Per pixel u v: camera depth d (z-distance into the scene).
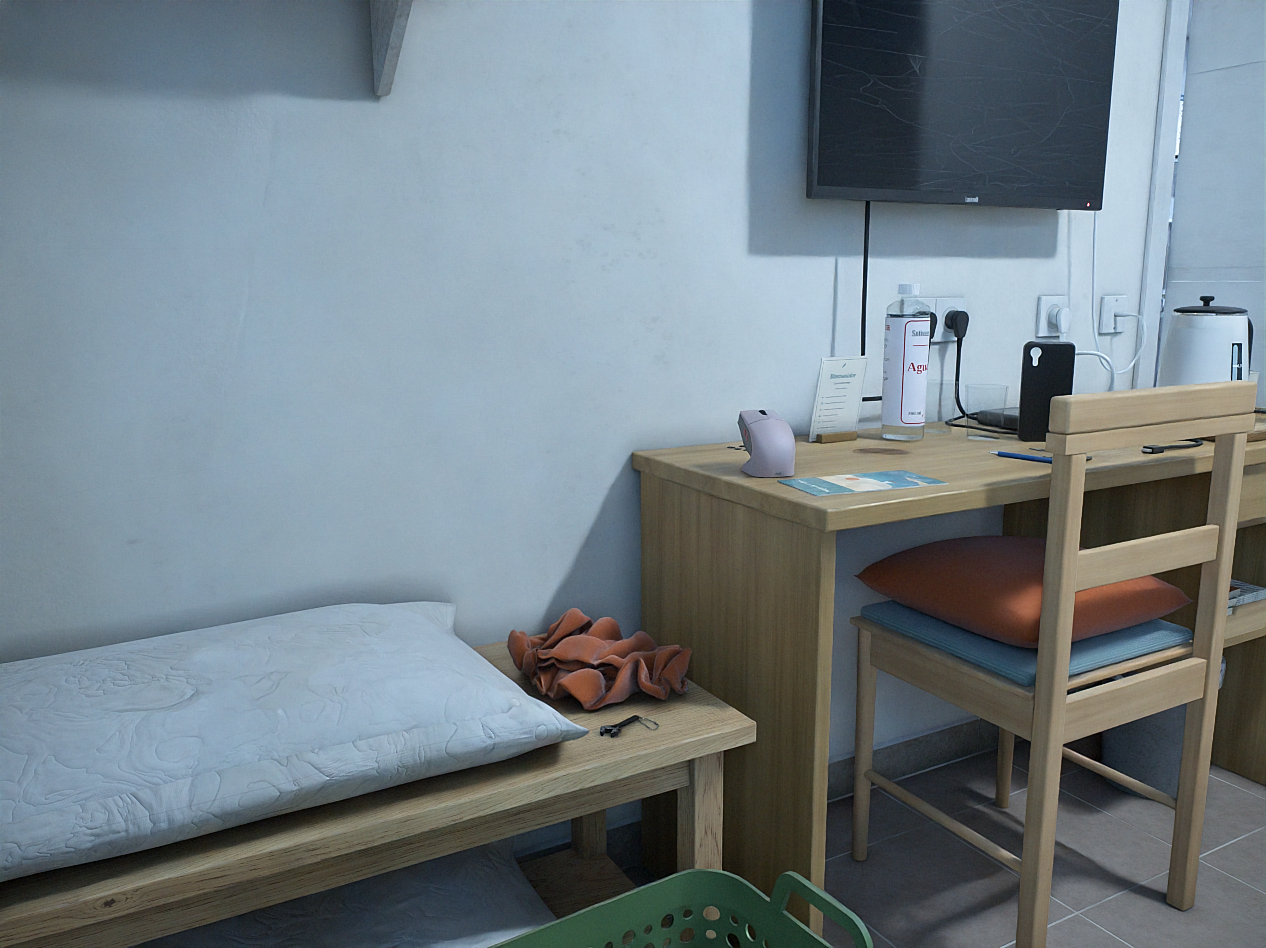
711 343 1.712
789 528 1.327
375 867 1.113
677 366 1.687
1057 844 1.860
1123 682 1.496
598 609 1.690
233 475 1.370
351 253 1.398
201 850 1.008
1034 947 1.472
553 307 1.560
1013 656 1.503
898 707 2.084
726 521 1.456
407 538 1.506
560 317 1.568
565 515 1.630
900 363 1.728
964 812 1.973
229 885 0.994
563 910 1.510
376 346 1.436
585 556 1.660
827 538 1.275
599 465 1.645
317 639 1.220
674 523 1.586
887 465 1.532
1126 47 2.092
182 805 0.962
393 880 1.358
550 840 1.719
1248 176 2.088
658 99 1.589
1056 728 1.412
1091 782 2.088
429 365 1.479
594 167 1.555
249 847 1.013
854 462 1.559
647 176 1.602
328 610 1.351
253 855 1.001
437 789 1.127
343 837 1.044
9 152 1.188
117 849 0.946
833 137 1.641
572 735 1.165
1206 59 2.143
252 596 1.409
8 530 1.251
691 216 1.653
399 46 1.309
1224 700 2.126
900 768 2.102
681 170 1.630
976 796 2.034
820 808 1.347
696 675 1.572
